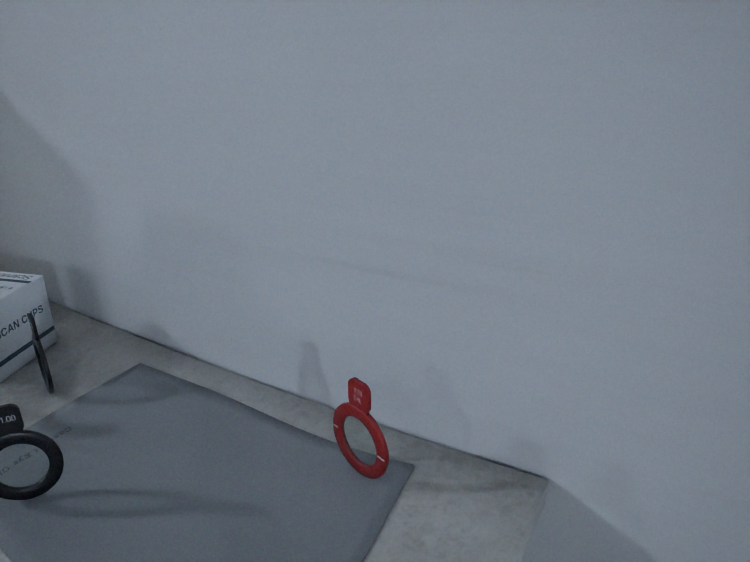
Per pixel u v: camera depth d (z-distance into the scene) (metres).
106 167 0.361
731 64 0.174
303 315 0.311
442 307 0.264
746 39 0.169
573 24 0.196
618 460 0.242
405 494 0.254
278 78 0.270
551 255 0.230
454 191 0.243
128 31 0.312
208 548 0.222
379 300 0.281
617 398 0.234
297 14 0.253
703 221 0.195
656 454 0.232
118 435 0.290
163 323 0.381
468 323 0.260
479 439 0.277
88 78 0.343
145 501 0.245
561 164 0.216
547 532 0.274
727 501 0.221
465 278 0.253
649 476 0.236
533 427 0.259
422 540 0.228
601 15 0.190
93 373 0.349
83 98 0.352
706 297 0.202
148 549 0.219
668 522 0.238
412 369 0.285
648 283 0.212
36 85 0.376
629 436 0.236
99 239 0.390
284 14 0.256
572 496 0.260
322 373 0.318
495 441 0.273
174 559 0.215
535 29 0.204
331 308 0.299
